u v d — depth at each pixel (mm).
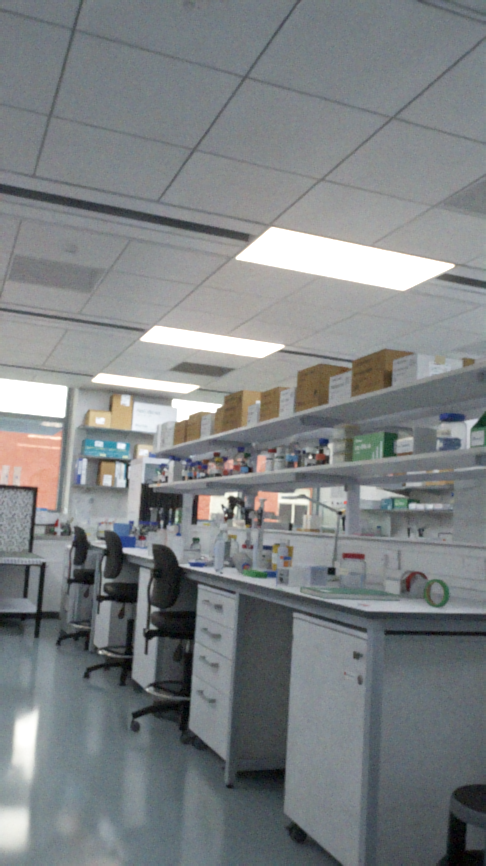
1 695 4883
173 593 4198
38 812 3003
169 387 9196
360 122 3014
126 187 3733
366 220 3949
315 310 5615
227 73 2744
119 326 6518
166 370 8206
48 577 8607
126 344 7071
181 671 4776
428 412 3591
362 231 4096
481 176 3396
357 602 2672
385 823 2424
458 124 2984
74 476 9459
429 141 3125
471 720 2568
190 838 2843
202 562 4379
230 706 3459
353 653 2500
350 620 2549
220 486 5457
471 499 3617
